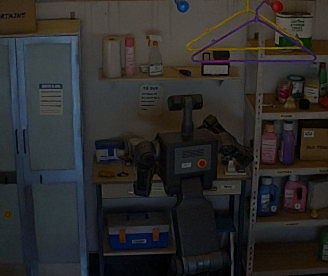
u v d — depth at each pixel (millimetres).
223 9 4646
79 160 4454
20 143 4383
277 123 4833
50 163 4454
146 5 4596
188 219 3892
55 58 4228
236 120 4920
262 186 4766
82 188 4521
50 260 4690
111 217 4823
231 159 4638
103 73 4532
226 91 4842
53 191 4520
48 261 4691
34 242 4625
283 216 4824
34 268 4692
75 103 4326
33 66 4232
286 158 4655
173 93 4816
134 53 4700
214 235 3919
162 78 4505
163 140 3833
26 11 4179
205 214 3922
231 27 4692
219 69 4541
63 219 4593
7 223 4572
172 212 3932
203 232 3904
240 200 4670
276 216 4825
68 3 4548
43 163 4450
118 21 4617
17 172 4447
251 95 4798
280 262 4990
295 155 4829
